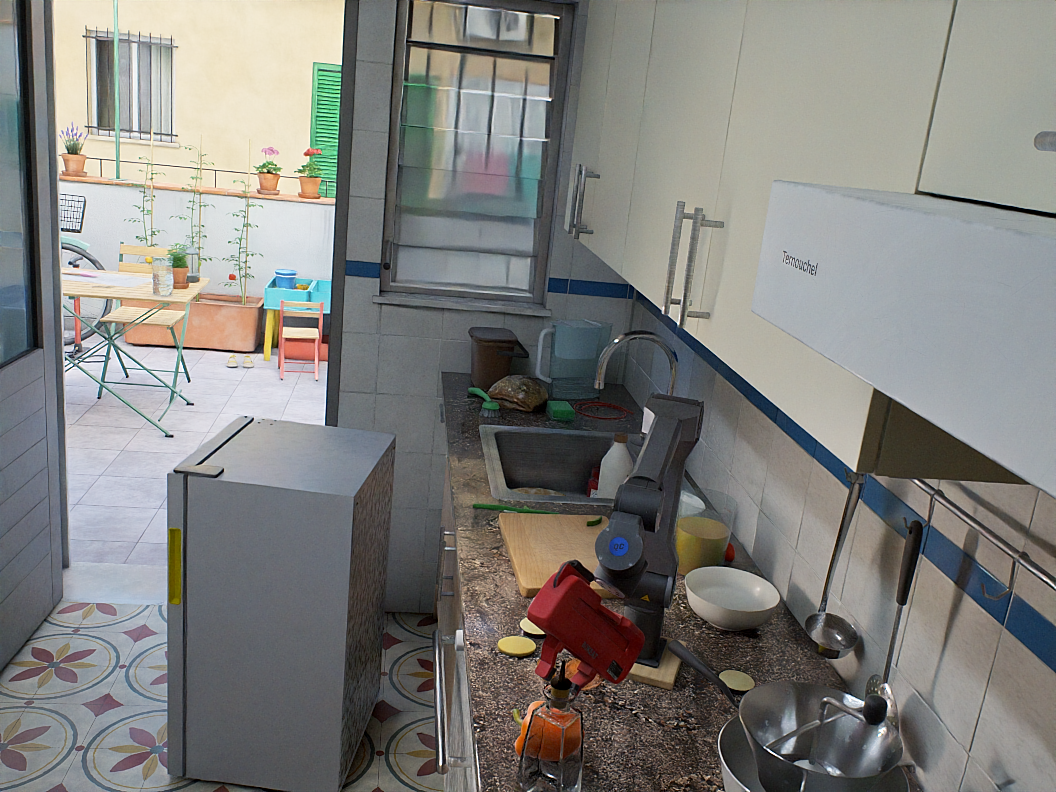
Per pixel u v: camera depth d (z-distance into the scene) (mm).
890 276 608
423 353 3229
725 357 1298
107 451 4682
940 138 804
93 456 4603
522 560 1871
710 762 1363
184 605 2402
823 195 714
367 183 3052
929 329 558
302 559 2333
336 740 2464
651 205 1751
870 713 1136
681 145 1581
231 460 2419
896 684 1453
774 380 1123
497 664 1549
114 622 3233
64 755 2583
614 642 1236
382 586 2806
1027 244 475
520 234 3284
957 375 527
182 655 2430
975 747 1252
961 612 1303
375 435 2711
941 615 1349
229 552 2343
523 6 3036
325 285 6856
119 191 6562
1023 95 697
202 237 6709
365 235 3097
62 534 3506
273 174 6668
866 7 954
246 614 2385
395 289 3244
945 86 801
